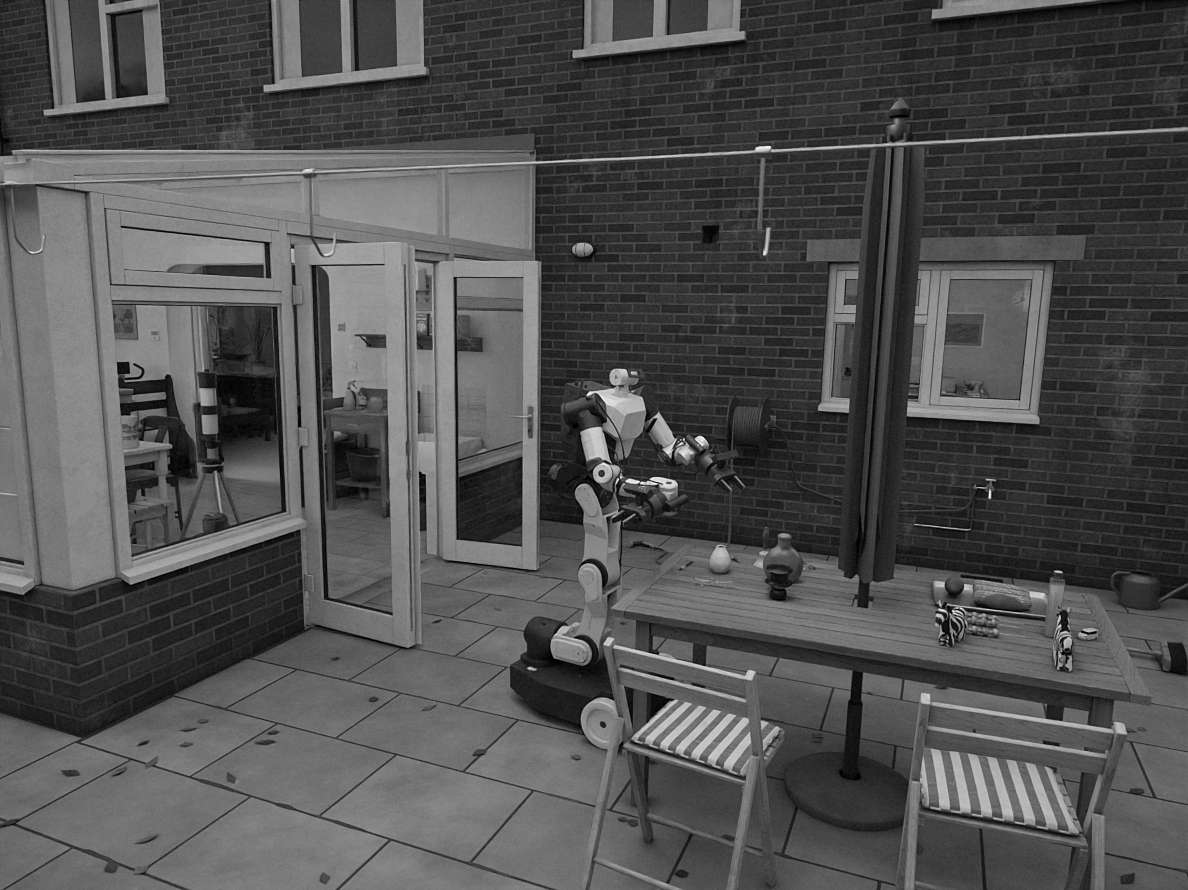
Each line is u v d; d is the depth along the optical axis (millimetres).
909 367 2745
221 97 7644
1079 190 5167
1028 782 2264
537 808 2933
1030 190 5269
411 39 6890
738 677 2181
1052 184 5218
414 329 4031
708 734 2497
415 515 4192
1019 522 5575
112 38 8162
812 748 3371
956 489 5697
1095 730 1934
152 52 7983
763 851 2477
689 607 2842
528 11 6381
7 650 3478
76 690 3339
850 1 5509
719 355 6198
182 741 3341
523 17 6404
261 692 3777
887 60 5475
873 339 2747
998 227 5368
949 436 5665
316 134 7299
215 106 7686
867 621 2746
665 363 6370
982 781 2265
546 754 3292
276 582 4294
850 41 5544
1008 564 5639
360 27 7068
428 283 7074
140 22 7995
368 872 2585
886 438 2785
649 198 6229
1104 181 5110
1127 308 5160
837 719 3618
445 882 2546
